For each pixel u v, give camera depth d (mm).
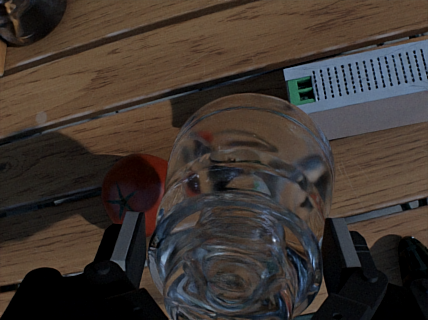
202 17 492
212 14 491
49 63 519
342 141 445
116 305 153
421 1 451
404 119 411
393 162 433
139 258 207
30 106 515
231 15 487
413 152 431
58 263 479
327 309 153
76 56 514
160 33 498
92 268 177
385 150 436
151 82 491
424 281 170
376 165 435
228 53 480
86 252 475
